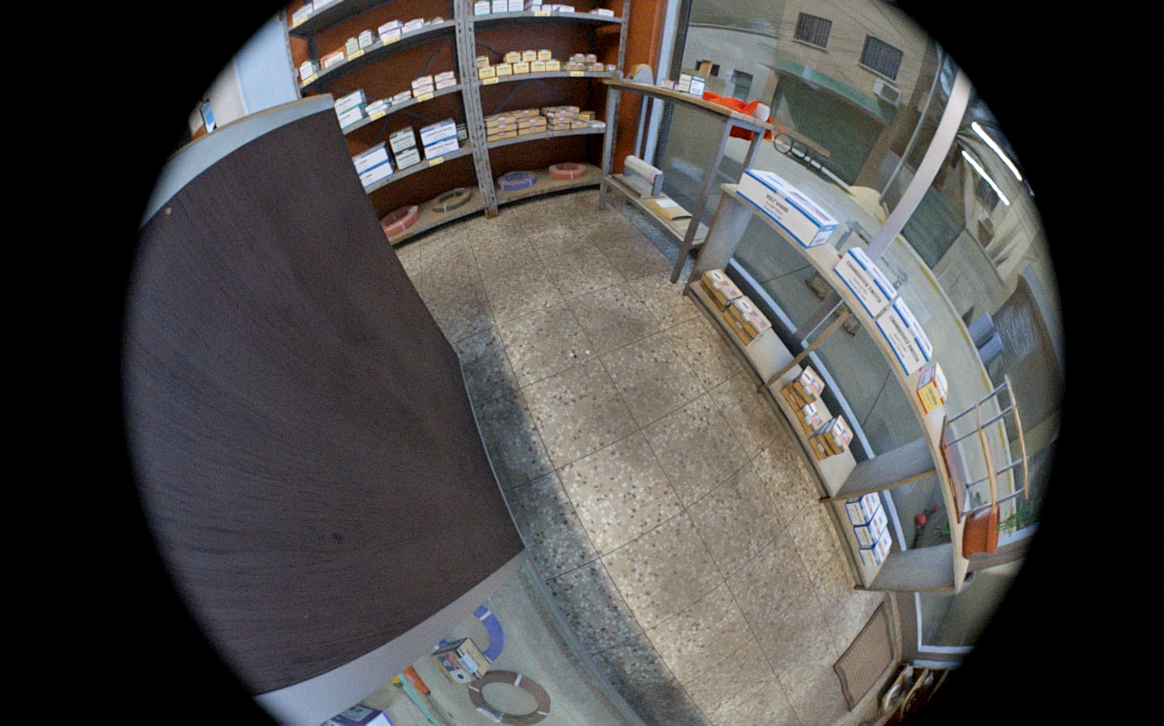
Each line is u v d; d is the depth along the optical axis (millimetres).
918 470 333
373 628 79
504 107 1099
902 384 367
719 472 794
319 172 154
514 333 1015
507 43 714
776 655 429
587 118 1210
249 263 72
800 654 403
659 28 569
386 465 214
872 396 959
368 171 796
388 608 105
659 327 1062
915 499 644
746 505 737
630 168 1195
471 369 932
